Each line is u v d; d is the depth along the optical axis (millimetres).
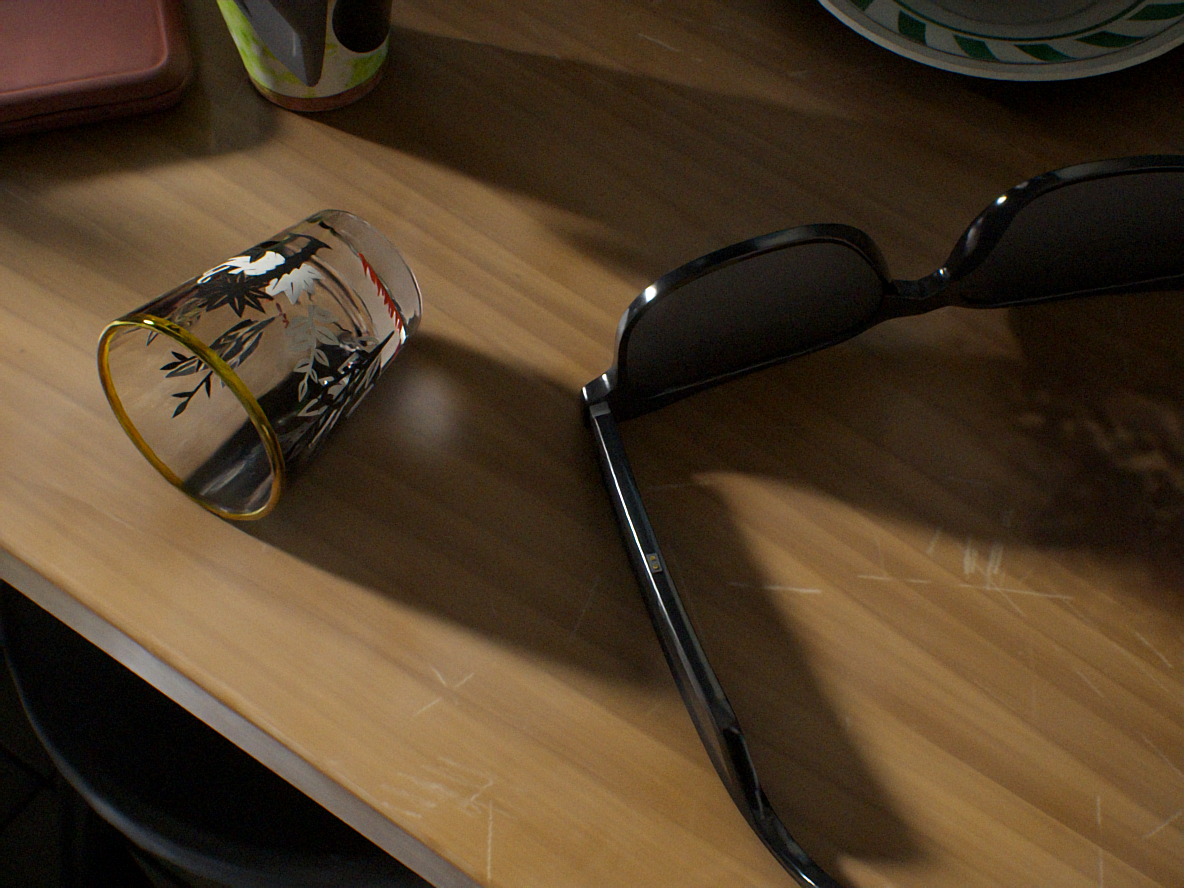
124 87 511
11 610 799
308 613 445
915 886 410
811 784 422
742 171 508
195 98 525
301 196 507
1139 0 521
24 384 479
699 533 454
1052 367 475
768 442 466
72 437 471
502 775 424
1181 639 437
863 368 476
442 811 420
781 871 412
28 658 787
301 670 438
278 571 451
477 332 484
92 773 762
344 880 742
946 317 483
